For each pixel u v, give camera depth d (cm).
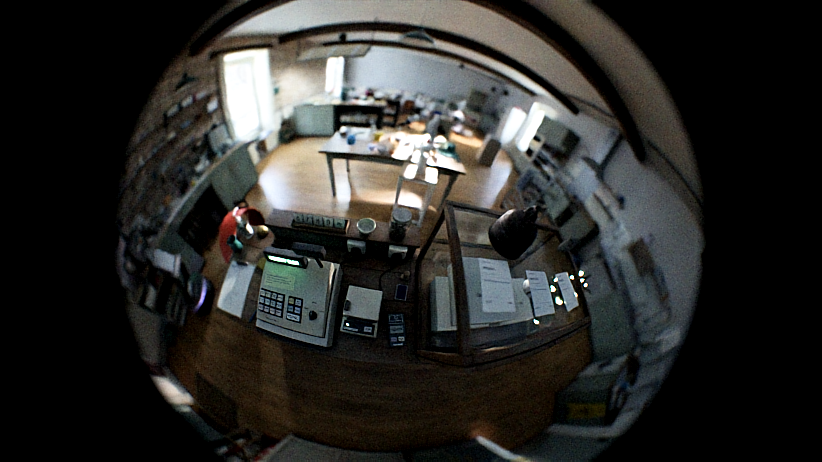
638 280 94.6
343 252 83.8
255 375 73.5
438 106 116.8
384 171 292.4
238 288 54.8
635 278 102.7
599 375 64.9
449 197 281.1
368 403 92.6
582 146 234.7
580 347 138.0
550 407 81.7
